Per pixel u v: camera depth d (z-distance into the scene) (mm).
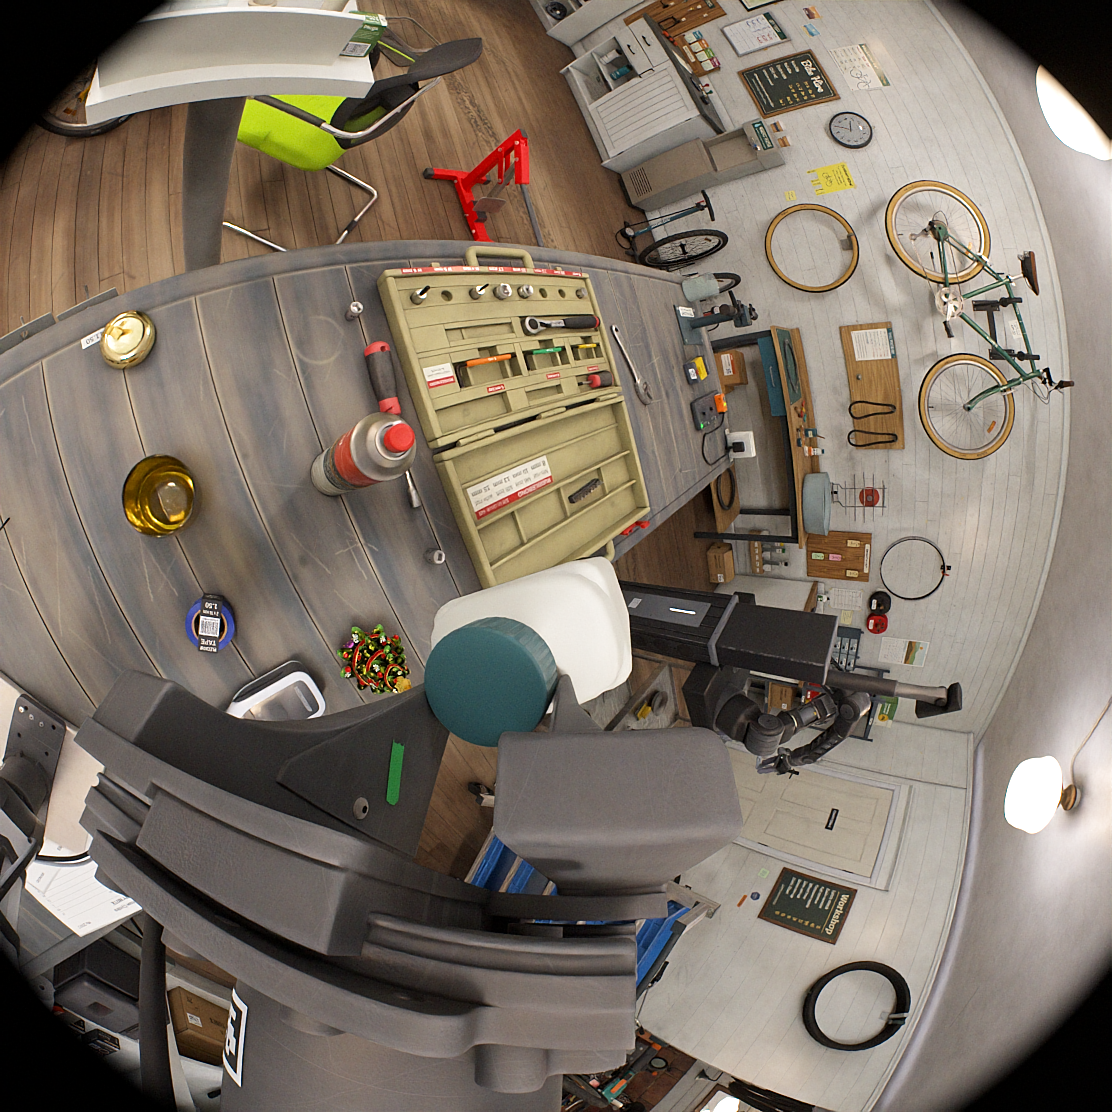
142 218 455
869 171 1202
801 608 2771
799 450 2223
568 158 1732
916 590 2366
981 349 1349
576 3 1044
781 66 975
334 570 435
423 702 116
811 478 2290
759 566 3263
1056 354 939
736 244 2115
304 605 412
